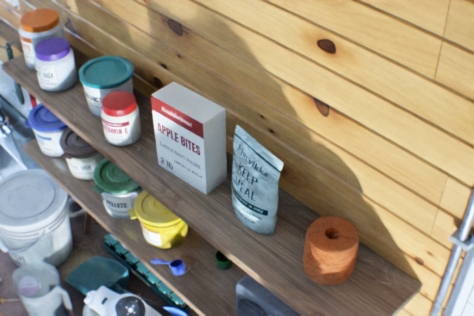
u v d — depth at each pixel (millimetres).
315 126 1373
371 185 1326
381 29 1113
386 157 1255
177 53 1643
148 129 1752
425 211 1241
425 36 1049
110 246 2339
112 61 1807
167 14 1594
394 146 1224
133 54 1818
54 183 2218
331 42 1221
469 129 1070
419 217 1262
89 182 2099
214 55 1527
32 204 2135
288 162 1507
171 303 2126
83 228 2412
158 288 2193
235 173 1439
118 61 1807
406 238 1320
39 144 2193
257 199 1395
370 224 1387
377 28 1119
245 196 1416
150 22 1671
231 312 1707
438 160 1156
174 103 1472
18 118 2870
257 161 1363
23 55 2057
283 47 1333
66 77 1871
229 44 1464
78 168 2067
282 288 1340
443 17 1004
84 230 2377
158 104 1497
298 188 1525
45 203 2136
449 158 1134
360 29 1150
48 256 2205
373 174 1306
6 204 2130
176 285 1777
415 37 1066
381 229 1367
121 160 1653
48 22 1900
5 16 2464
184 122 1461
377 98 1200
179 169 1581
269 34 1345
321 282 1342
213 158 1509
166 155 1590
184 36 1583
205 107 1460
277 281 1354
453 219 1193
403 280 1352
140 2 1671
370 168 1305
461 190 1145
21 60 2033
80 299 2155
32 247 2144
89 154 2019
